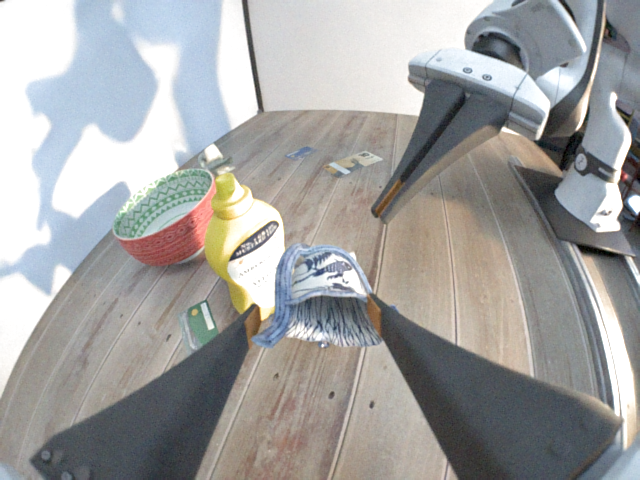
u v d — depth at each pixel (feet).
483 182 1.743
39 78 0.642
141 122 1.709
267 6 2.412
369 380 0.815
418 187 0.546
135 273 1.253
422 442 0.625
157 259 1.051
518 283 1.041
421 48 2.414
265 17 2.536
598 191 1.003
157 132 1.923
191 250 1.150
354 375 0.834
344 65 2.852
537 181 1.544
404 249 1.276
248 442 0.657
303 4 2.335
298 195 1.706
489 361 0.183
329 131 2.638
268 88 3.333
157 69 1.666
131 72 1.414
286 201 1.662
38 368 0.687
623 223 4.479
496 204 1.526
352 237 1.367
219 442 0.648
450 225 1.391
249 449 0.638
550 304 0.918
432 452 0.592
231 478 0.553
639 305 0.692
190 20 1.761
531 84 0.410
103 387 0.729
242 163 2.185
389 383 0.799
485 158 2.072
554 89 0.601
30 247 0.889
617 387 0.441
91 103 1.164
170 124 2.052
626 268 0.890
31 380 0.611
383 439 0.653
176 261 1.137
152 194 1.371
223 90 2.679
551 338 0.794
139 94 1.585
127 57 1.308
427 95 0.562
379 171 1.894
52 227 1.070
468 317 0.954
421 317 0.984
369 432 0.676
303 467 0.597
